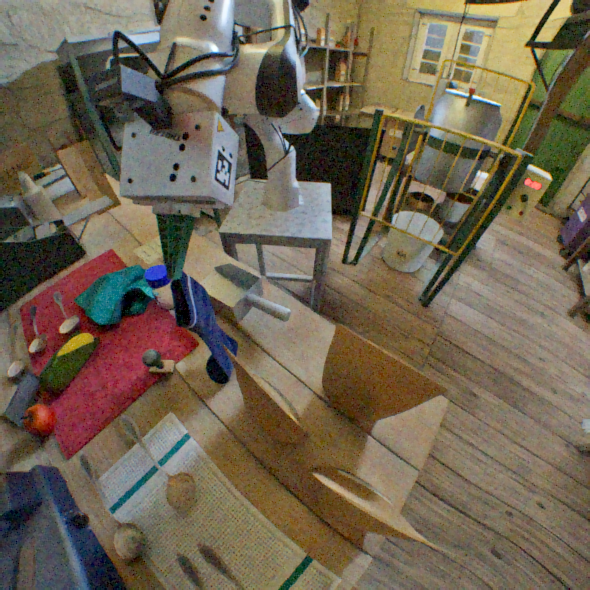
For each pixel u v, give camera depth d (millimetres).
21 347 430
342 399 335
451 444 1033
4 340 436
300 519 282
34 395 352
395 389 258
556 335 1433
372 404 293
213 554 243
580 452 893
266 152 746
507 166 1054
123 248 664
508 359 1329
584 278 1588
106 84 136
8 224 670
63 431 328
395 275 1816
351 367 286
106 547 227
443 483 921
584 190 2180
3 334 447
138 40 954
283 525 277
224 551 248
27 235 496
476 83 2519
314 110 624
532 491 820
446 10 1975
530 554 661
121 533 240
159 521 265
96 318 456
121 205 841
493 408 1137
